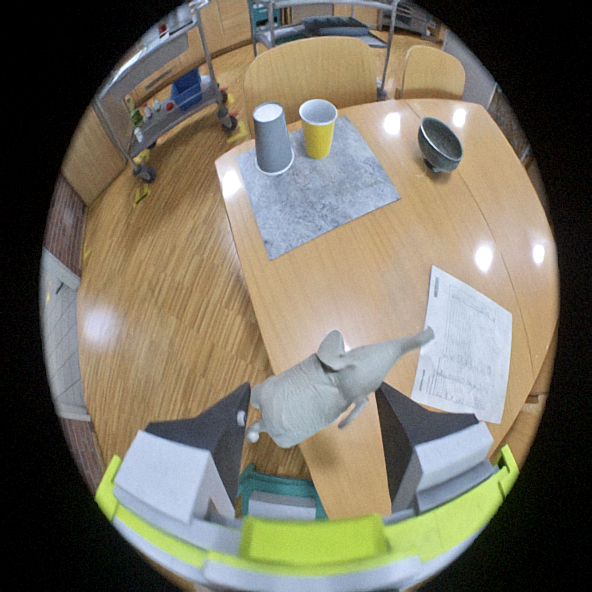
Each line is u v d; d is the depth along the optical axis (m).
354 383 0.104
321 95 0.585
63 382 1.077
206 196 1.379
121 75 0.646
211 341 1.148
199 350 1.138
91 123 0.932
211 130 1.557
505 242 0.425
